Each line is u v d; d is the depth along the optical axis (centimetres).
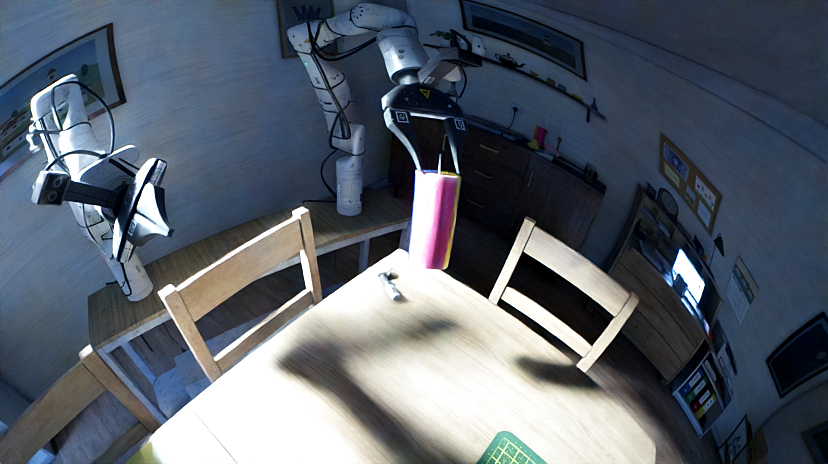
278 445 56.4
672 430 119.6
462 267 188.2
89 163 38.2
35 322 123.6
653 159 50.8
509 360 62.2
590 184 109.1
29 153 66.1
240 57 96.2
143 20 39.8
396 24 23.0
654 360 133.8
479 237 206.4
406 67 26.9
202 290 62.1
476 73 123.1
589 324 162.1
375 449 54.9
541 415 55.5
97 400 155.3
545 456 51.4
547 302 171.7
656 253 96.6
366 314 70.1
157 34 56.5
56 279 120.3
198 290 61.4
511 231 178.7
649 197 72.5
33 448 51.4
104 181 30.9
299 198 199.4
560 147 126.6
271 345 67.3
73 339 147.8
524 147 126.5
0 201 71.4
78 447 142.2
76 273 127.1
